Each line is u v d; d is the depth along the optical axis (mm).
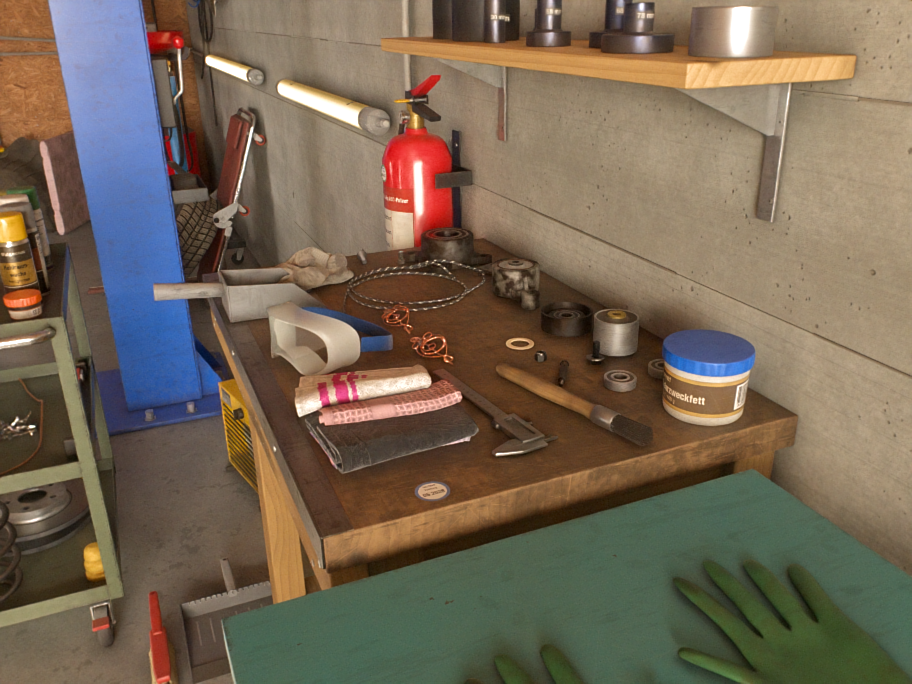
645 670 603
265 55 3445
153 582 2050
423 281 1399
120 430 2770
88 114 2515
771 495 814
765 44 766
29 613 1740
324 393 906
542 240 1427
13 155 5346
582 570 711
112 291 2726
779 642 622
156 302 2797
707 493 820
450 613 664
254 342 1151
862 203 801
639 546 741
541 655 611
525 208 1465
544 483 806
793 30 844
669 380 914
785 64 745
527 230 1474
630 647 625
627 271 1199
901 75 739
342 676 603
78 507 2042
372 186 2320
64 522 1983
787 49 855
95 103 2512
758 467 958
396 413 878
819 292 870
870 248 801
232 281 1290
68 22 2410
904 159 751
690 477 947
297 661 618
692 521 776
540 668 607
